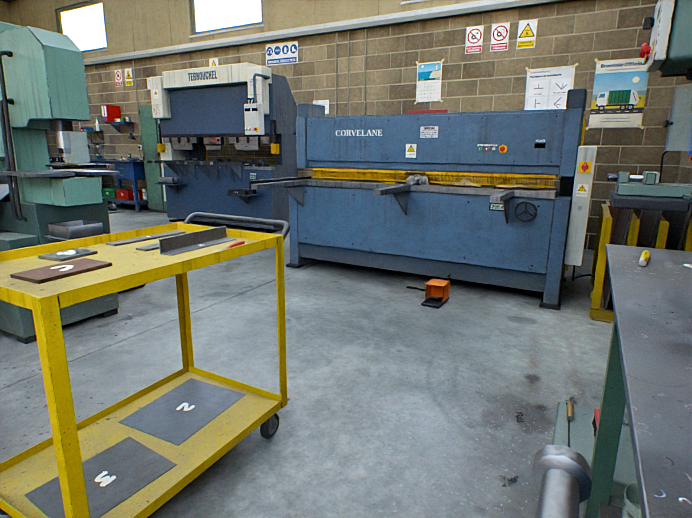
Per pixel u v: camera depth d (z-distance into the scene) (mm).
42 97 2302
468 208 3392
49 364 924
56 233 2507
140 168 7956
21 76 2355
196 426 1590
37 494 1268
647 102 4660
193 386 1859
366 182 3795
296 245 4247
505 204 3051
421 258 3689
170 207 6906
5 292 965
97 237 1542
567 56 4923
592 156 3002
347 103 6256
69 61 2340
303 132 4128
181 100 6365
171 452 1455
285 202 6340
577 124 3060
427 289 3322
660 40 1246
